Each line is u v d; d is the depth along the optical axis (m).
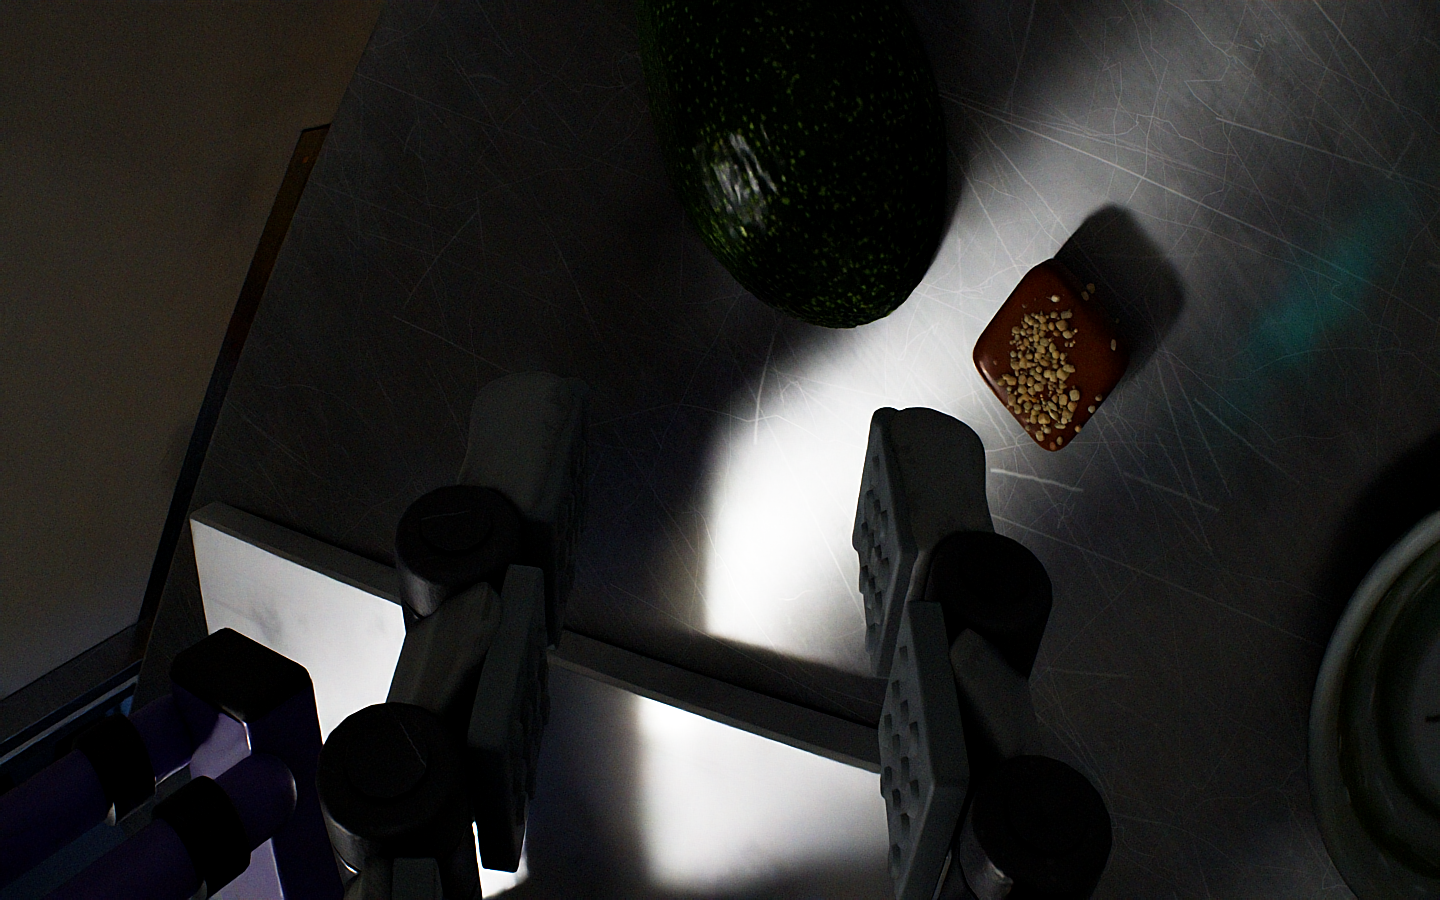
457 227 0.314
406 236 0.325
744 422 0.282
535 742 0.105
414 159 0.316
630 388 0.297
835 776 0.275
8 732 1.292
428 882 0.080
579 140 0.285
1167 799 0.249
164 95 0.847
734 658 0.304
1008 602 0.105
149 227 0.957
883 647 0.119
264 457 0.393
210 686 0.259
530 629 0.100
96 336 0.999
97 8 0.710
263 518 0.404
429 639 0.100
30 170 0.765
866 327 0.258
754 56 0.220
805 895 0.291
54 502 1.128
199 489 0.425
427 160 0.313
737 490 0.289
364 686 0.367
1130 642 0.244
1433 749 0.202
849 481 0.271
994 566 0.108
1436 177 0.182
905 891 0.100
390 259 0.331
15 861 0.220
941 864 0.097
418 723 0.089
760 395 0.278
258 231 1.119
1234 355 0.215
